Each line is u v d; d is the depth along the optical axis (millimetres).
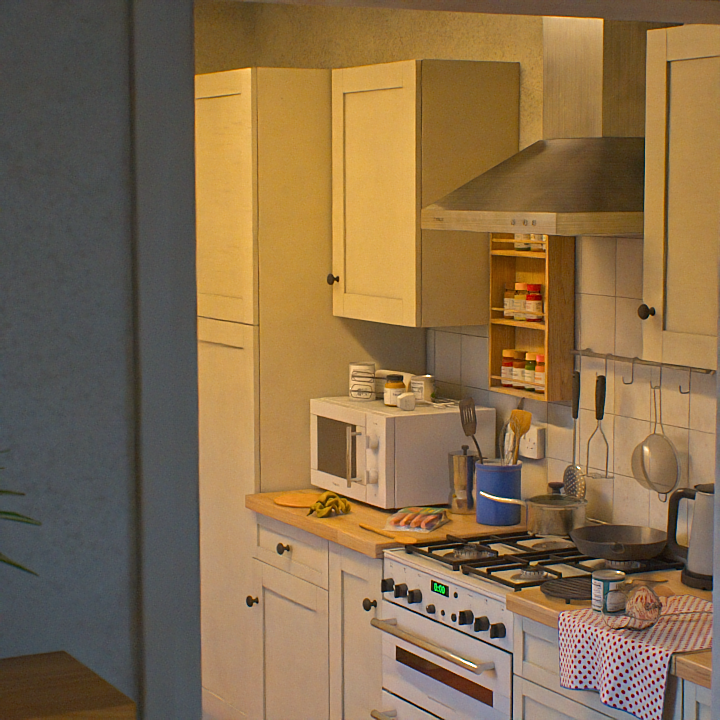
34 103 1374
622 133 4165
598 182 4016
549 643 3814
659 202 3821
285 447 5204
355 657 4628
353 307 5102
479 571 4112
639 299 4437
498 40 4965
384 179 4918
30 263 1383
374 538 4501
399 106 4824
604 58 4123
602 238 4562
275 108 5096
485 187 4288
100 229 1408
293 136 5130
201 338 5469
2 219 1370
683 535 4325
